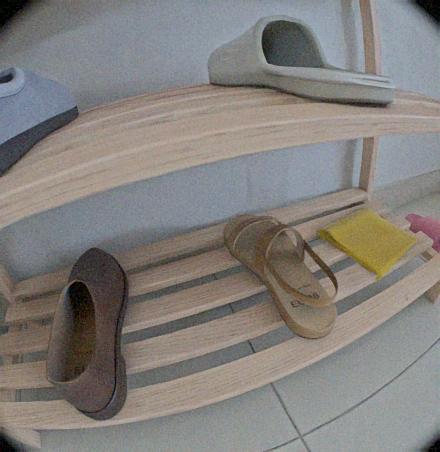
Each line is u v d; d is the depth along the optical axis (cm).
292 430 28.4
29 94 14.5
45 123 17.3
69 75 29.2
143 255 44.3
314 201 52.8
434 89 51.4
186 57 33.9
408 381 29.7
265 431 28.9
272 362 26.7
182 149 10.0
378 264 35.7
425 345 33.9
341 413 29.1
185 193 46.4
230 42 24.1
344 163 54.5
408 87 48.5
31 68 25.9
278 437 27.8
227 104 15.8
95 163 9.1
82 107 32.7
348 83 12.9
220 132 10.1
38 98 15.9
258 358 27.4
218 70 26.4
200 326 31.9
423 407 24.9
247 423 30.3
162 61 33.1
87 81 30.9
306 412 30.4
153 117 14.8
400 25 38.0
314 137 11.6
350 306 44.9
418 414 24.4
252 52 20.7
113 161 9.3
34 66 26.0
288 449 26.0
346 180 57.4
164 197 45.4
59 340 24.9
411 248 37.9
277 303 32.2
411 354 33.6
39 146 15.0
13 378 24.1
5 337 29.9
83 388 18.5
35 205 8.9
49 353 21.5
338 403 30.4
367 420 26.8
